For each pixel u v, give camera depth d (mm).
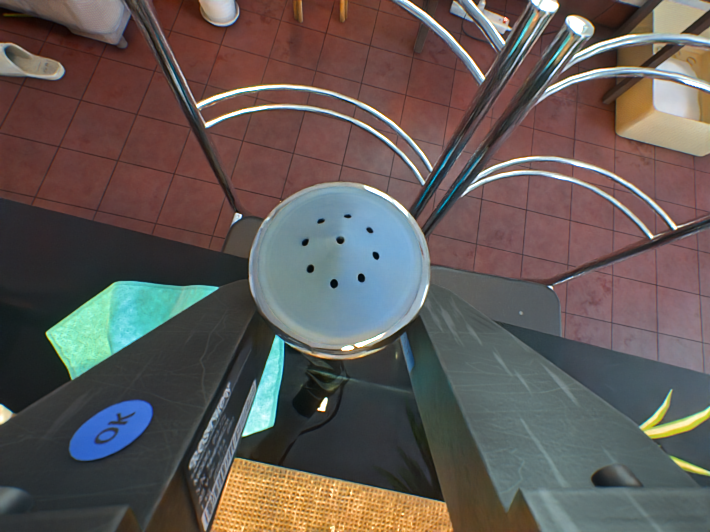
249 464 264
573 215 1230
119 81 1108
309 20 1261
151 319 271
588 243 1212
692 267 1248
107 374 60
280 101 1172
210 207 1058
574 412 57
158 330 74
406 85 1256
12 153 1014
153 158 1068
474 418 55
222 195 1071
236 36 1204
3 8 1109
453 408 60
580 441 52
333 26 1269
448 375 64
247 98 1157
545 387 63
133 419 51
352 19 1288
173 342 70
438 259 1122
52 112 1057
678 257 1249
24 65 1062
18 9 959
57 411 52
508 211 1198
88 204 1011
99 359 264
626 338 1151
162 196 1045
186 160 1080
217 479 59
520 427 54
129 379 59
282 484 264
